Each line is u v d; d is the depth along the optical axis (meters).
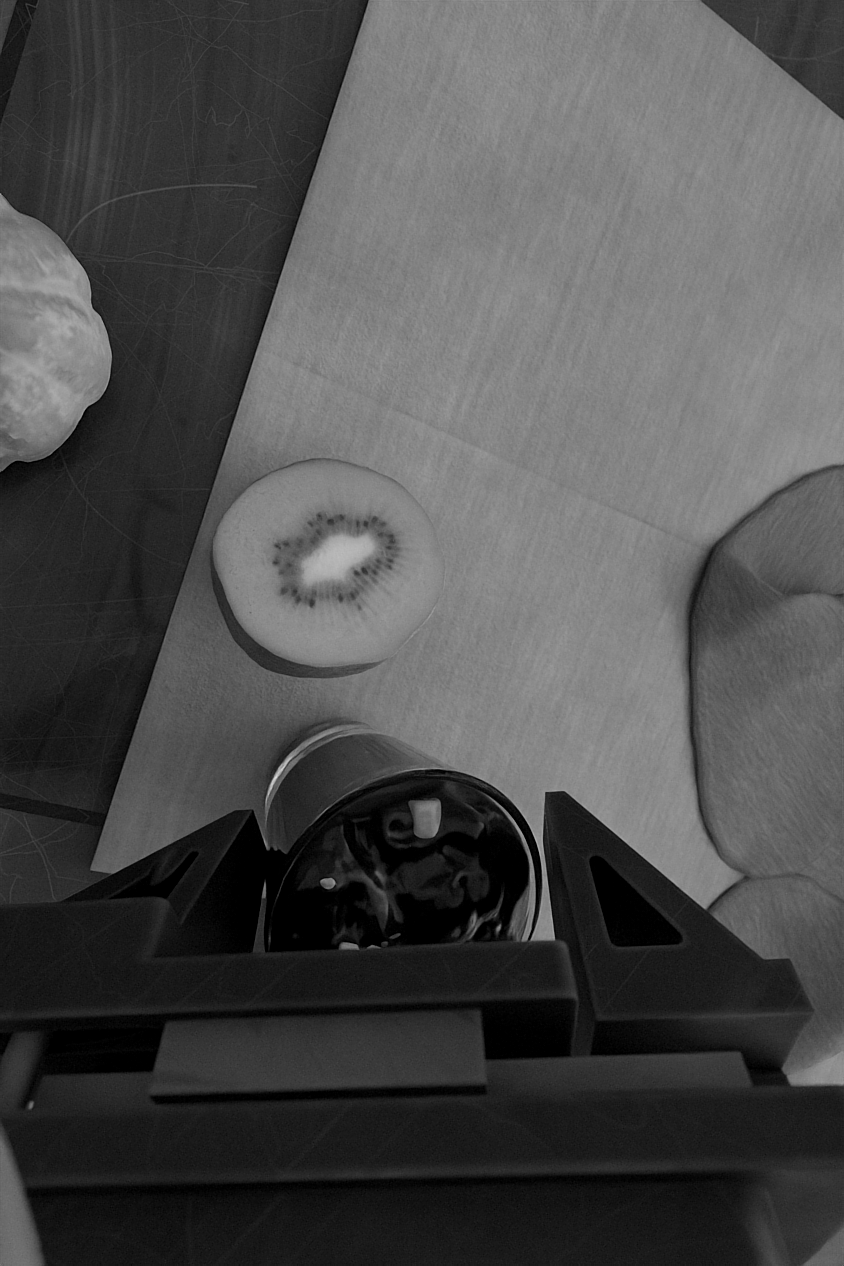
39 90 0.160
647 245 0.212
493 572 0.212
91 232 0.167
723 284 0.223
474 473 0.205
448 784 0.140
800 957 0.277
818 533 0.249
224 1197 0.072
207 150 0.173
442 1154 0.070
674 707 0.243
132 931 0.094
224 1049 0.083
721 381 0.228
